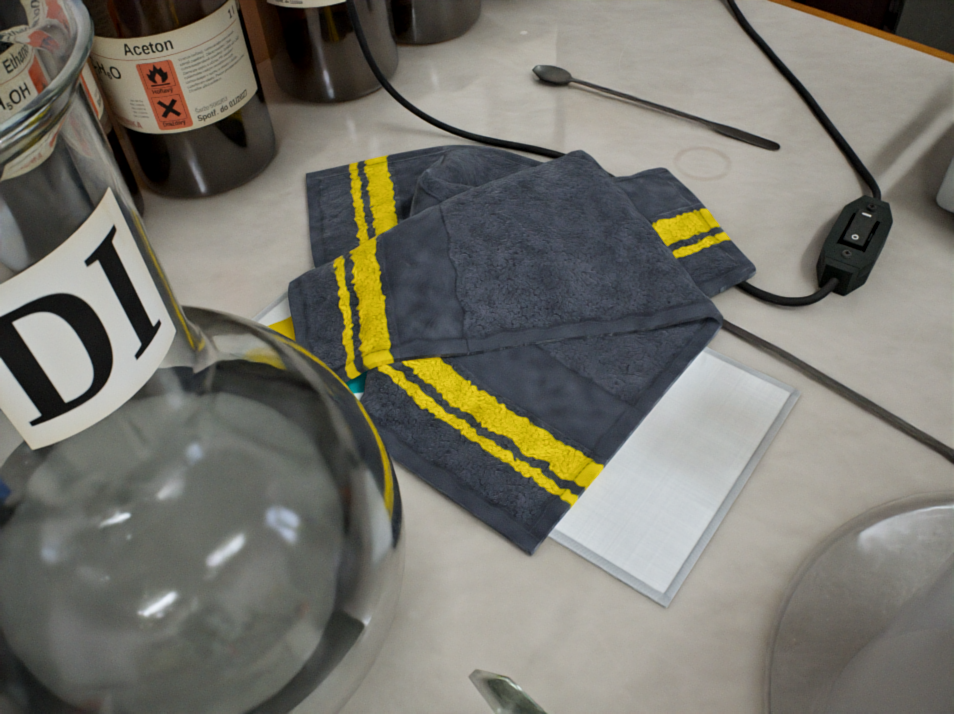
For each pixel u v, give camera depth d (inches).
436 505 14.77
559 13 25.89
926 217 18.96
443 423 15.59
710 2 25.92
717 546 13.96
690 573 13.67
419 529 14.48
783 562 13.70
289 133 22.42
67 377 7.10
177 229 20.08
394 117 22.63
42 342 6.74
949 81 22.52
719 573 13.64
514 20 25.75
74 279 6.71
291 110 23.15
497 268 16.83
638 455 15.13
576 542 14.07
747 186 19.98
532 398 15.88
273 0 21.04
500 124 22.15
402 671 12.88
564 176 18.09
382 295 16.70
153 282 7.78
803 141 21.03
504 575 13.84
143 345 7.70
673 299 16.72
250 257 19.27
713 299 17.63
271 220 20.09
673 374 16.10
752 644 12.84
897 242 18.47
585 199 17.76
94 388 7.36
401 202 19.89
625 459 15.09
